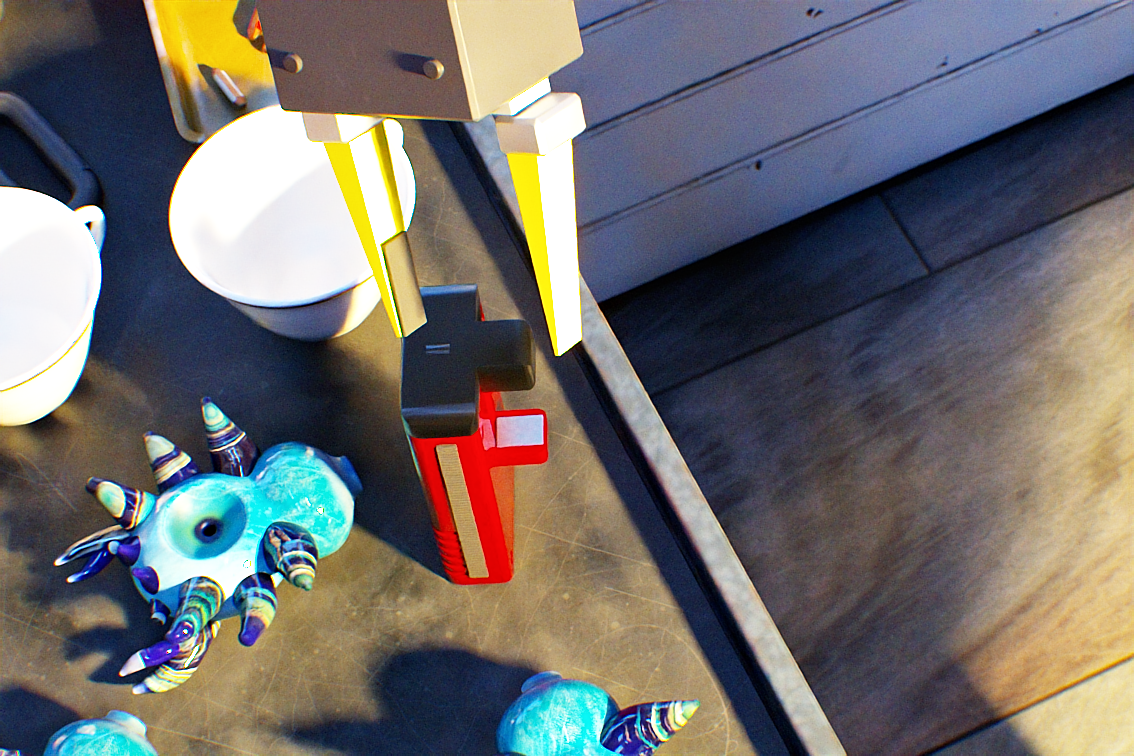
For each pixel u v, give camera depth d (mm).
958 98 2095
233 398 1107
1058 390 2062
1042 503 2014
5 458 1102
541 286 864
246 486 1040
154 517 1036
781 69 1974
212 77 1186
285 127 1101
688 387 2094
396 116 839
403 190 1077
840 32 1969
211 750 1028
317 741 1026
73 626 1060
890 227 2151
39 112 1192
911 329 2102
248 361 1115
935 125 2110
